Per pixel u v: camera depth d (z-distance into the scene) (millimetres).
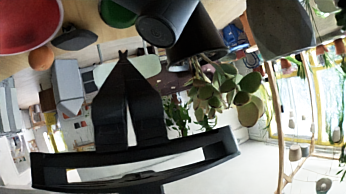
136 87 96
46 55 219
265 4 162
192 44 223
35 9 110
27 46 130
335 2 58
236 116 3030
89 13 204
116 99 80
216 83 262
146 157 76
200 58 306
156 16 109
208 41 221
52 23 125
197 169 69
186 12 129
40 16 119
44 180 52
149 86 99
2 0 57
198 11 231
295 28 138
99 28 263
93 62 2203
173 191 1957
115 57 2327
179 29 125
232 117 2996
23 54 207
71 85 1685
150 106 82
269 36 177
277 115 951
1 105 883
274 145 2141
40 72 1681
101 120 75
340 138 633
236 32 2075
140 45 2153
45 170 57
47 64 230
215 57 316
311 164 1136
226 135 93
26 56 221
